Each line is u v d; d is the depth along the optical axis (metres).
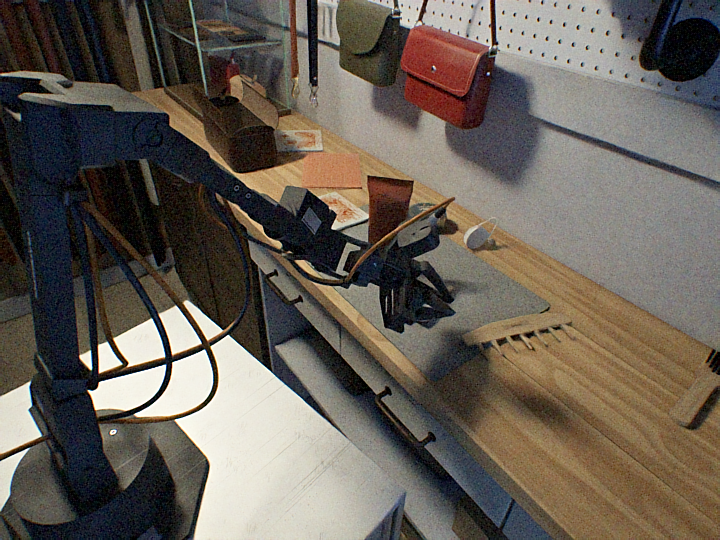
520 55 0.844
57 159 0.317
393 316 0.600
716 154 0.645
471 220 1.048
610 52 0.725
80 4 1.544
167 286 0.336
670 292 0.779
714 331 0.745
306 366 1.334
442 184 1.128
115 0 1.713
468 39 0.849
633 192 0.770
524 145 0.906
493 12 0.768
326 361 1.316
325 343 1.293
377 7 0.973
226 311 1.640
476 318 0.786
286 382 1.521
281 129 1.443
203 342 0.349
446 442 0.714
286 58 1.442
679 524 0.532
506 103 0.883
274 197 1.100
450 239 0.976
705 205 0.694
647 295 0.812
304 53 1.416
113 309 2.110
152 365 0.454
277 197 1.101
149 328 0.738
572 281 0.883
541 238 0.949
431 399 0.656
